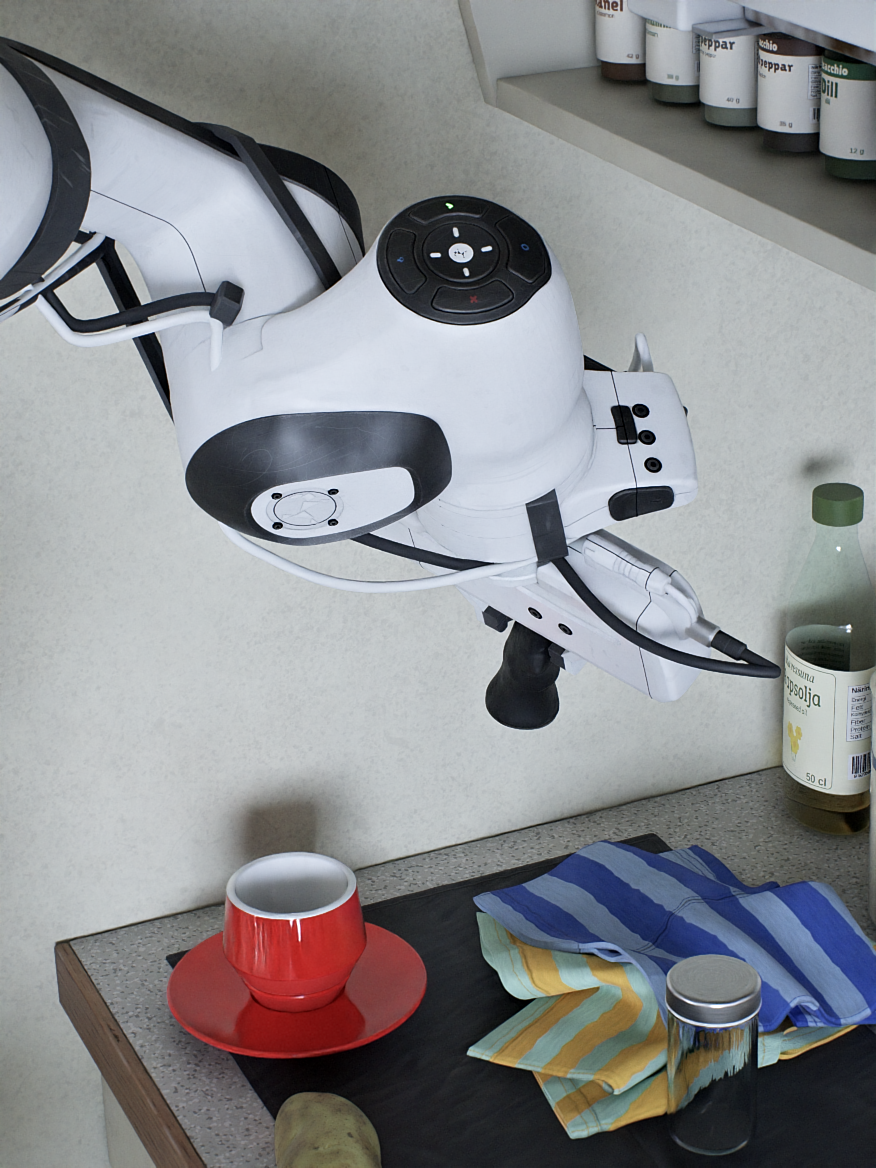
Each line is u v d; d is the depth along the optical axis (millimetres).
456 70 1581
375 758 1733
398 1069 1540
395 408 1103
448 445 1126
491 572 1214
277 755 1702
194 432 1116
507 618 1365
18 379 1537
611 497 1198
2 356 1528
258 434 1098
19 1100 1715
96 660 1623
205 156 1137
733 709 1841
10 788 1631
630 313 1691
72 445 1566
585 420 1180
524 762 1784
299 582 1662
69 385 1551
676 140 1424
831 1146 1460
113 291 1182
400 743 1737
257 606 1656
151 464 1591
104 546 1598
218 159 1144
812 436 1785
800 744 1763
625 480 1194
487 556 1209
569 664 1335
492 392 1100
